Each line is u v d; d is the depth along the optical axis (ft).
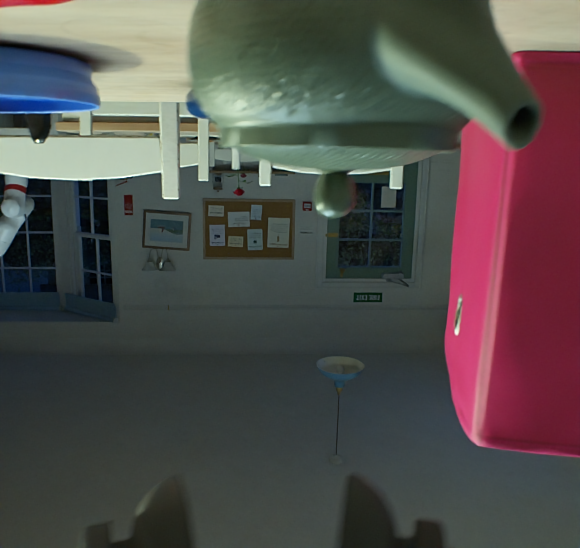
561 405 1.260
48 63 1.207
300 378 16.324
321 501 10.456
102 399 14.577
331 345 18.746
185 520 0.376
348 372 11.687
